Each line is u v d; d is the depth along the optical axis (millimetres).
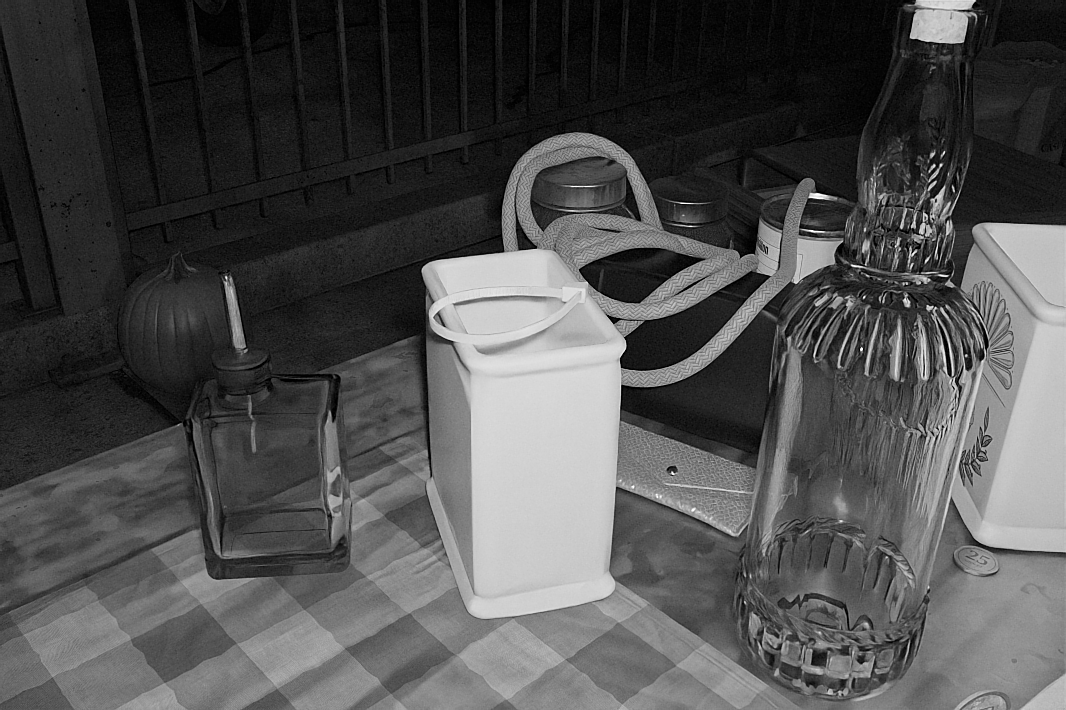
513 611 536
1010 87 2600
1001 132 2666
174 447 672
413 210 2831
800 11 3721
